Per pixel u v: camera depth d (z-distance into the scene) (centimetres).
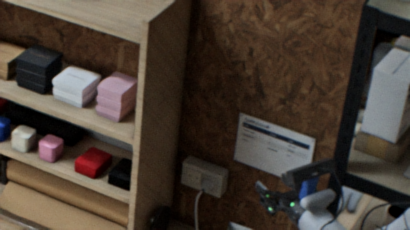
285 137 275.7
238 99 277.9
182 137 294.7
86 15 262.8
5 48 295.1
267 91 271.8
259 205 292.9
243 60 270.7
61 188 305.7
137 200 284.8
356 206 335.5
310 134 271.7
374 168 252.9
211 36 271.9
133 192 282.5
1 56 291.7
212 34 271.5
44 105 284.2
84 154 297.9
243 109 278.8
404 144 255.2
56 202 310.2
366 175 250.6
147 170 283.3
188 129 292.1
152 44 257.3
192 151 295.4
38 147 306.0
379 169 252.6
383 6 226.1
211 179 291.6
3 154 305.8
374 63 498.0
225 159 290.8
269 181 286.7
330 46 255.0
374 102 249.3
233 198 296.5
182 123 292.1
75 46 297.6
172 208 310.6
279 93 270.1
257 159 284.3
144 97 264.5
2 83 292.2
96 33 291.2
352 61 234.6
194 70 280.5
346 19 248.7
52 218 308.7
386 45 495.7
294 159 277.8
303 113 269.4
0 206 313.7
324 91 262.6
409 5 227.2
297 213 249.7
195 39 275.1
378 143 253.8
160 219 295.6
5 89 289.8
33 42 305.0
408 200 246.1
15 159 312.4
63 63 301.2
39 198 312.1
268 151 281.0
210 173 290.7
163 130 283.0
